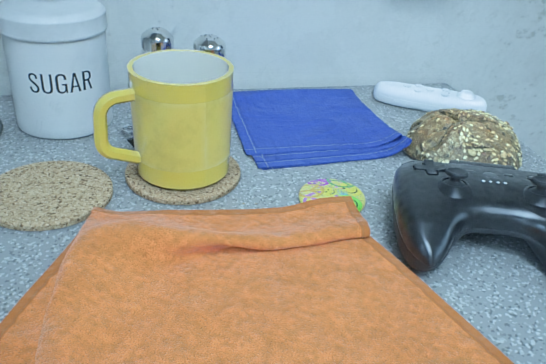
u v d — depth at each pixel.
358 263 0.418
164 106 0.435
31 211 0.439
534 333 0.373
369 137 0.595
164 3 0.629
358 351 0.346
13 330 0.341
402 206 0.423
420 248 0.401
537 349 0.361
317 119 0.626
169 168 0.464
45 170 0.492
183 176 0.469
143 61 0.477
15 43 0.507
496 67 0.778
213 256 0.413
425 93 0.669
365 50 0.717
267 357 0.337
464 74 0.771
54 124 0.543
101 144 0.448
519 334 0.371
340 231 0.435
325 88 0.719
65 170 0.494
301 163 0.543
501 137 0.552
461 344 0.357
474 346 0.357
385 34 0.713
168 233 0.399
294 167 0.540
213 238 0.403
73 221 0.436
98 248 0.387
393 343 0.354
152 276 0.390
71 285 0.359
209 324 0.356
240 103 0.647
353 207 0.472
